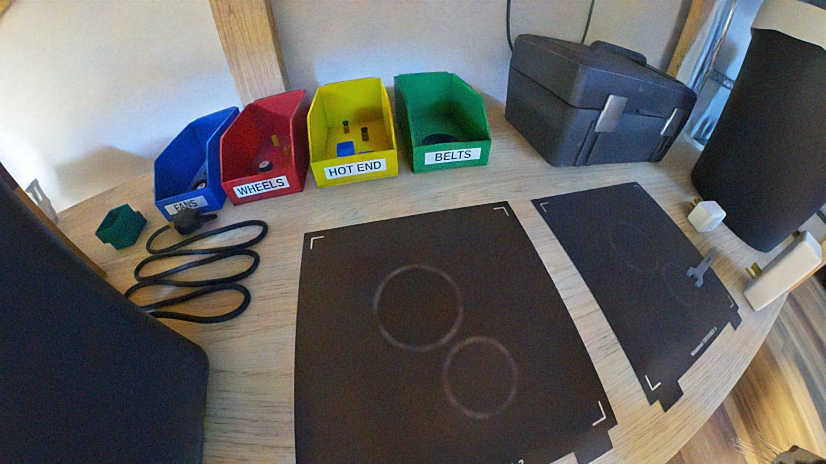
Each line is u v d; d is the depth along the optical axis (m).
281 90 0.360
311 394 0.153
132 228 0.242
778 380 0.201
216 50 0.319
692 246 0.224
